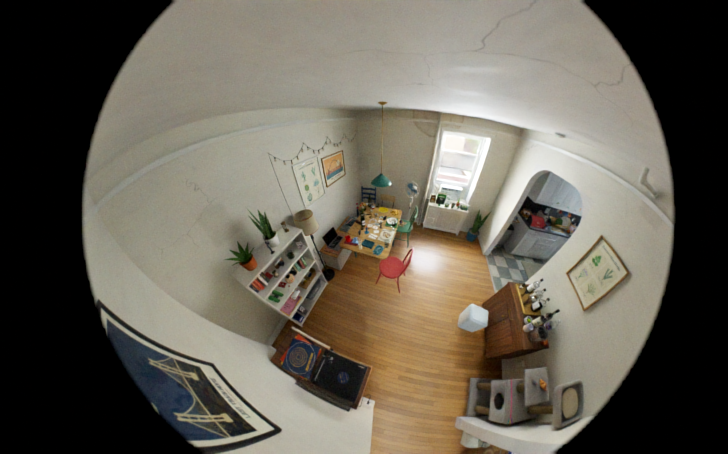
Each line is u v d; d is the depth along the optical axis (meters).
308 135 1.660
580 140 0.678
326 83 0.585
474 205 3.002
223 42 0.103
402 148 2.826
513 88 0.364
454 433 0.636
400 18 0.147
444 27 0.155
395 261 2.258
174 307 0.431
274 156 1.291
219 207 0.876
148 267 0.348
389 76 0.515
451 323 1.804
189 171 0.606
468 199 3.016
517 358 1.026
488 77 0.347
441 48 0.238
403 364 1.417
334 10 0.120
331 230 2.521
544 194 2.007
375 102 1.434
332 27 0.168
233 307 1.014
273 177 1.341
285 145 1.382
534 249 2.411
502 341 1.117
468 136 2.467
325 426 0.364
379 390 1.169
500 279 2.312
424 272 2.560
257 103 0.723
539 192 2.051
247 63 0.217
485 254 2.813
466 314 1.627
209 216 0.805
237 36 0.108
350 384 0.809
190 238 0.668
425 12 0.123
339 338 1.676
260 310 1.341
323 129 1.893
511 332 1.054
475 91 0.565
